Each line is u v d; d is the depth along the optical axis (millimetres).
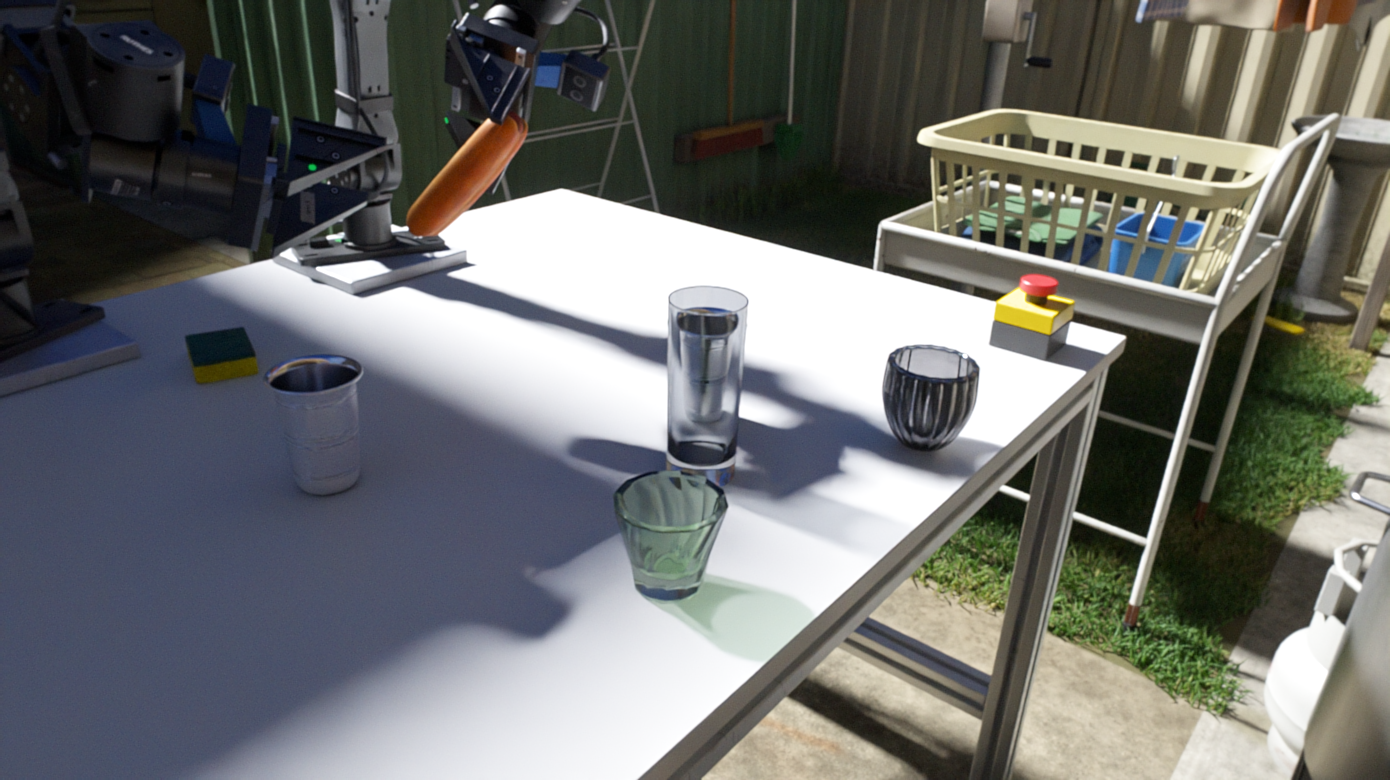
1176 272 1805
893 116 4727
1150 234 1955
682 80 3911
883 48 4655
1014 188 2258
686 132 4025
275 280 1251
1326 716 1174
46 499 785
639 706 605
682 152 3949
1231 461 2513
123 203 4251
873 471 873
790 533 780
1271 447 2588
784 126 4319
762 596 707
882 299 1270
